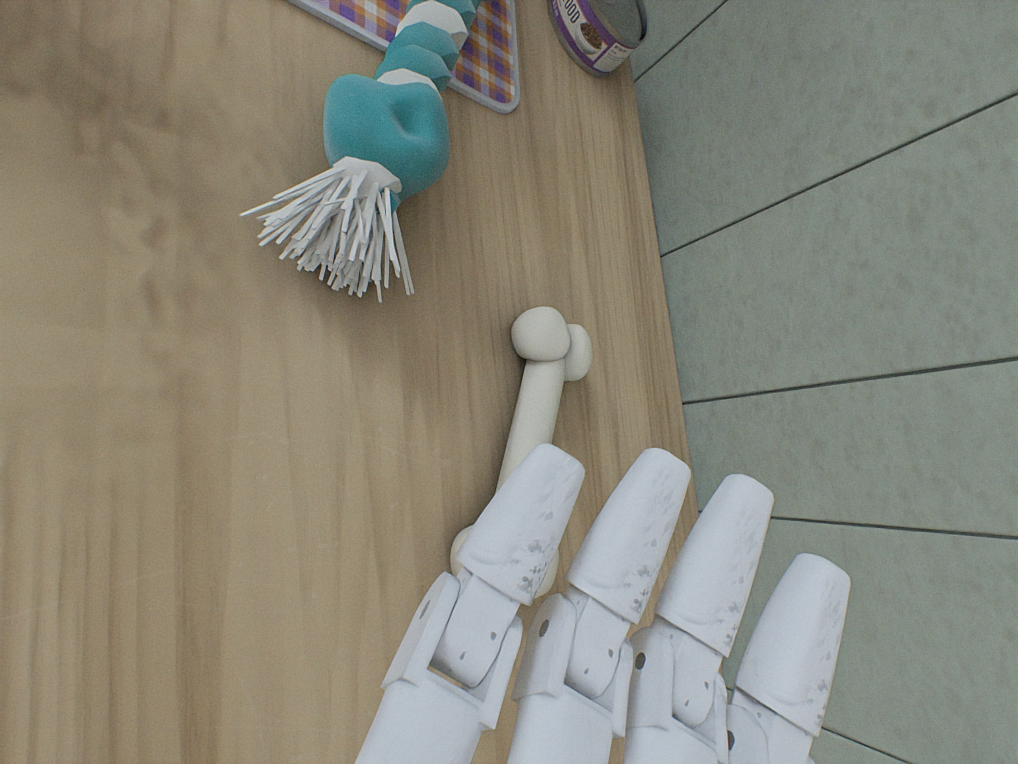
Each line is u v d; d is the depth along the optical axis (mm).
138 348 162
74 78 164
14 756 130
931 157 272
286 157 207
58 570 141
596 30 340
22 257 147
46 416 145
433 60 210
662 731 66
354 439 205
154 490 159
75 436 148
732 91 375
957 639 260
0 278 143
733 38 375
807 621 78
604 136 373
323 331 204
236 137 195
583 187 344
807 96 328
